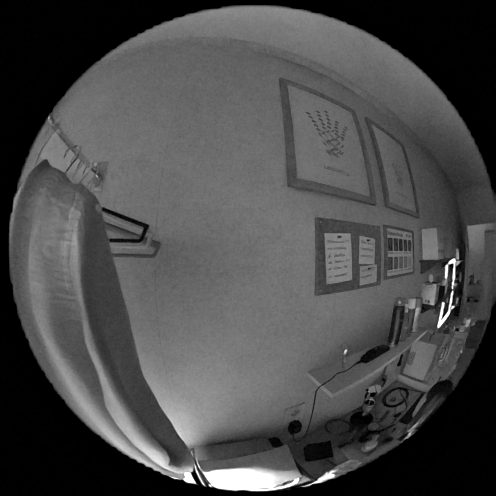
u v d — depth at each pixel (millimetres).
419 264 780
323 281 522
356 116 629
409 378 637
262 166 487
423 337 697
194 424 384
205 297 427
